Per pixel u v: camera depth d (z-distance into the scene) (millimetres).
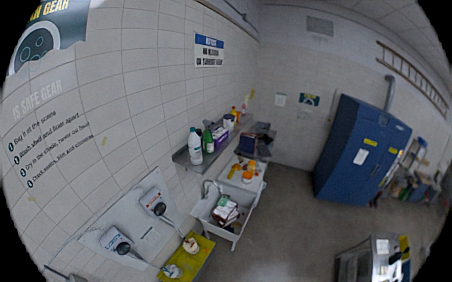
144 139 654
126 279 429
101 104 382
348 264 800
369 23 900
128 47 404
